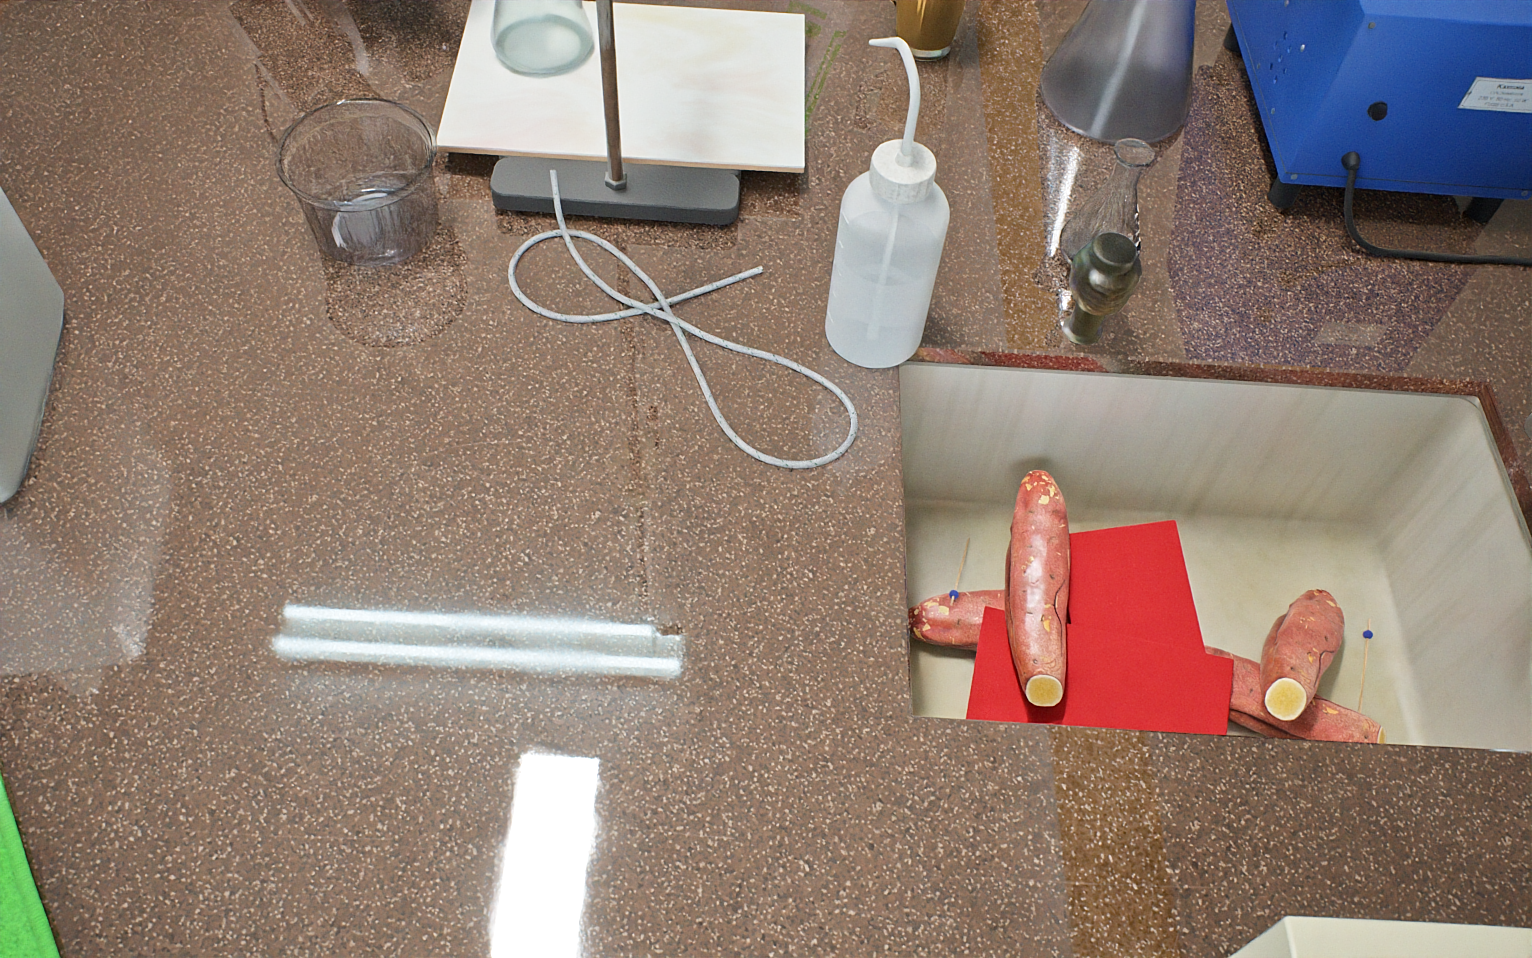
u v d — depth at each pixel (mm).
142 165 980
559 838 690
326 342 887
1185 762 739
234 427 839
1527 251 1017
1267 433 998
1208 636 1042
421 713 728
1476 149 959
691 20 1083
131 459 819
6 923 641
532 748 720
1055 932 677
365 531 798
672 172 980
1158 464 1036
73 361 863
